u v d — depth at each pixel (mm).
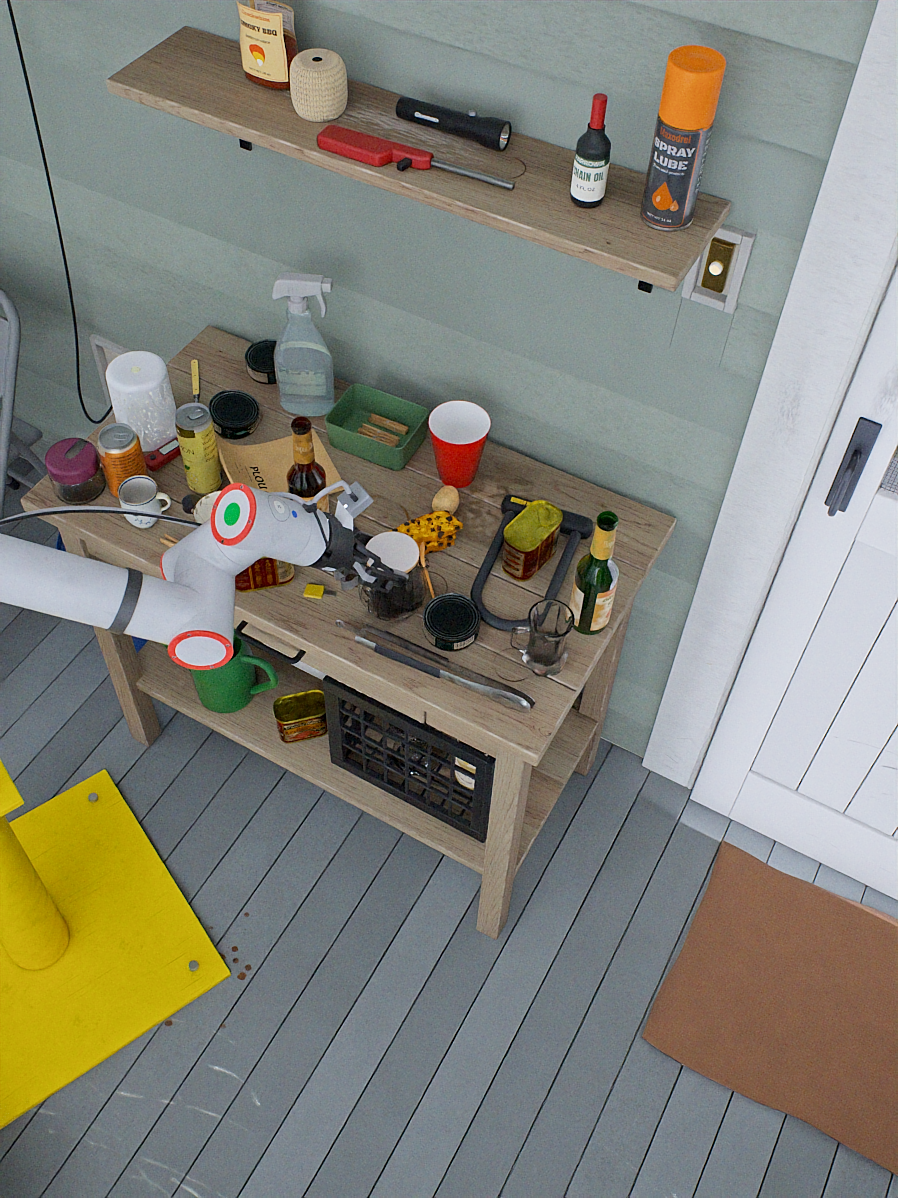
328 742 2234
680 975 2179
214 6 1680
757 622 1999
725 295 1586
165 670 2328
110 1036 2086
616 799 2415
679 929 2245
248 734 2241
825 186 1392
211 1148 1986
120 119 1937
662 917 2259
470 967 2190
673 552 1977
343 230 1860
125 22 1792
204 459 1828
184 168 1934
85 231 2187
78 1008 2115
